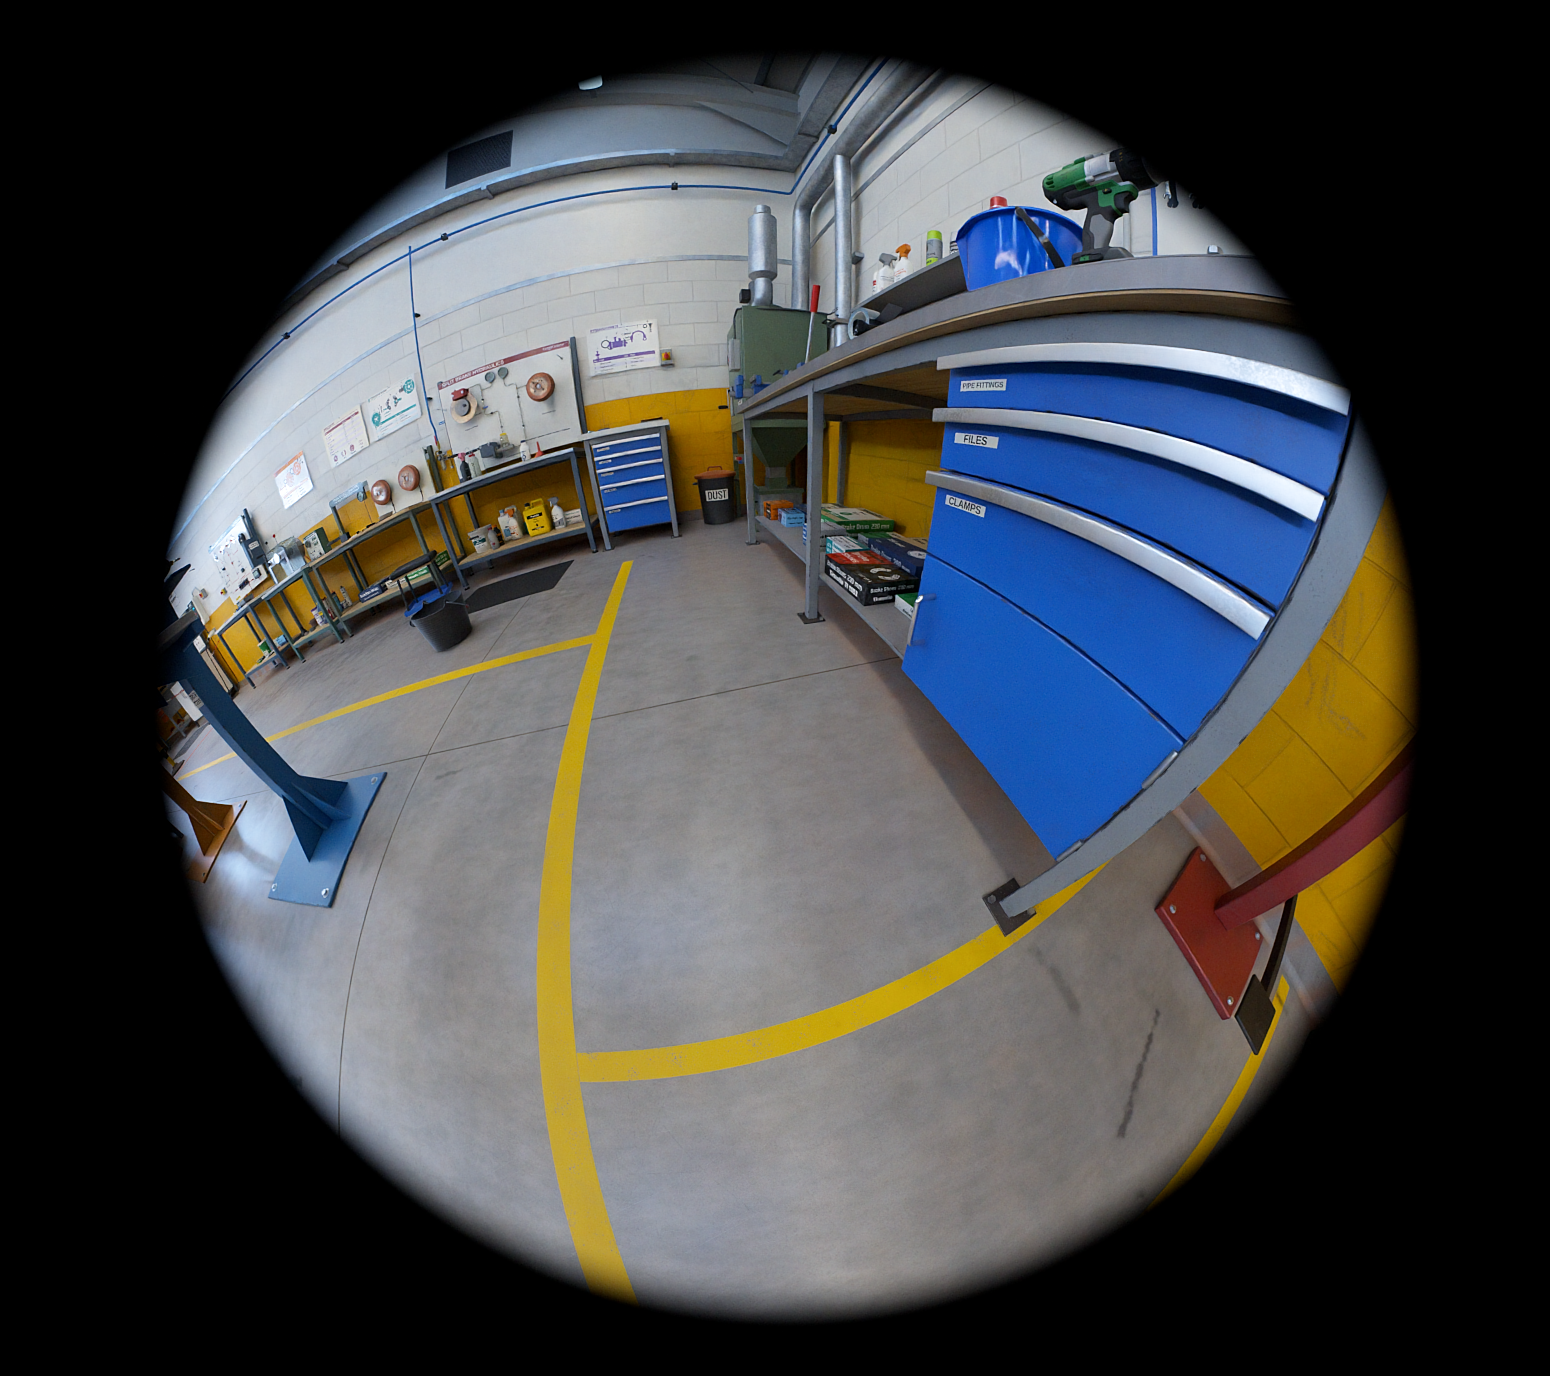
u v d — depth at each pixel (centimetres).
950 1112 23.6
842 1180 17.2
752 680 102.5
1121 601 25.0
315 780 44.7
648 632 126.7
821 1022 37.5
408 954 32.1
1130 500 20.7
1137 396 15.2
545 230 80.3
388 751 73.2
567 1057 28.7
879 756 79.5
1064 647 33.6
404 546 188.8
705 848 61.8
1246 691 13.3
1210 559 14.7
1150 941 35.0
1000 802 67.1
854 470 193.8
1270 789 29.2
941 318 29.2
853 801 70.1
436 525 195.6
